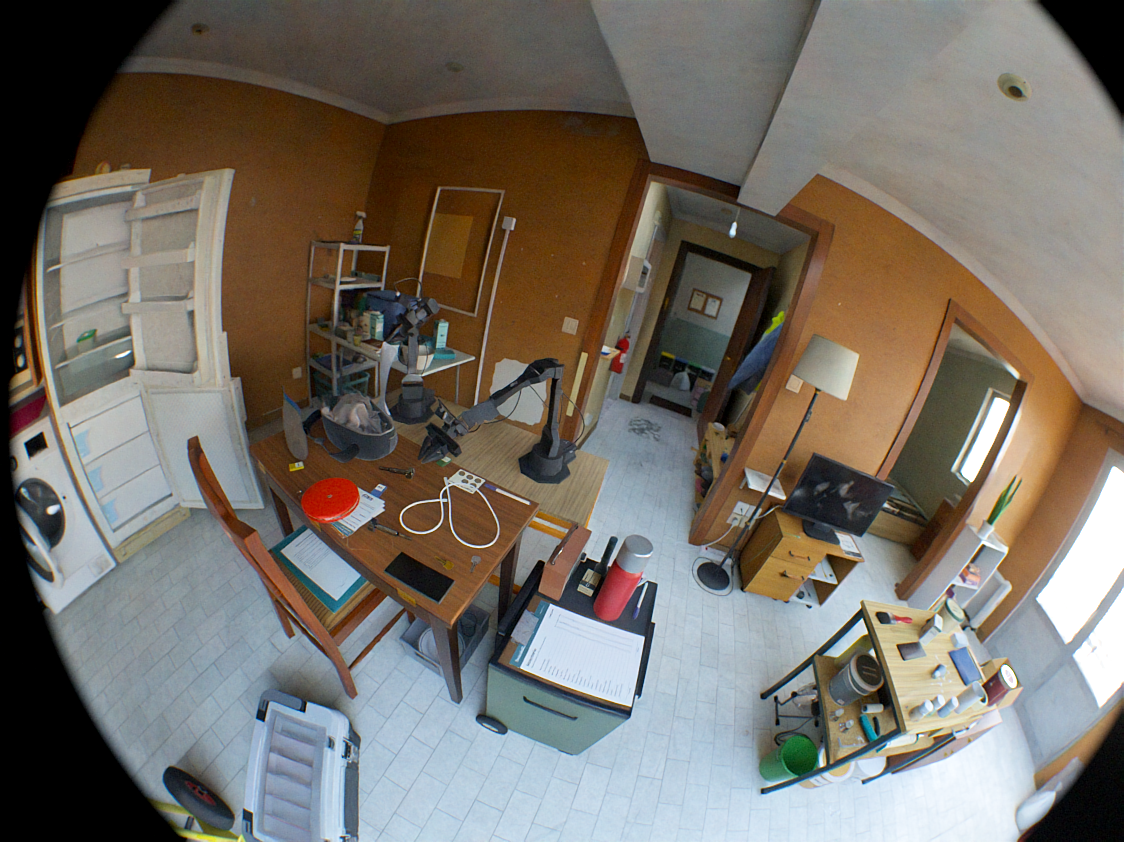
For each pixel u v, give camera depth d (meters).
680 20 0.400
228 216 0.890
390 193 1.839
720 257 3.482
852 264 1.344
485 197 1.712
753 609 1.651
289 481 0.659
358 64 0.807
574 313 1.822
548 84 1.216
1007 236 0.620
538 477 1.243
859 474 1.475
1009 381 1.832
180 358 0.568
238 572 0.796
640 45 0.536
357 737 0.541
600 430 3.325
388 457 0.926
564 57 0.946
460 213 1.780
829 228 1.312
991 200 0.543
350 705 0.655
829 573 1.654
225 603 0.640
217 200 0.444
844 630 0.875
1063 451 0.969
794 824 0.477
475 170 1.664
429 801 0.471
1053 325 0.724
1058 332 0.711
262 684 0.502
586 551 1.819
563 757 0.773
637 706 1.030
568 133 1.479
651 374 5.519
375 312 1.746
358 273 2.038
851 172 1.119
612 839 0.489
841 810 0.472
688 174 1.417
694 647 1.360
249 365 1.446
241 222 1.002
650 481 2.708
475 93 1.345
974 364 2.459
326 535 0.613
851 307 1.418
